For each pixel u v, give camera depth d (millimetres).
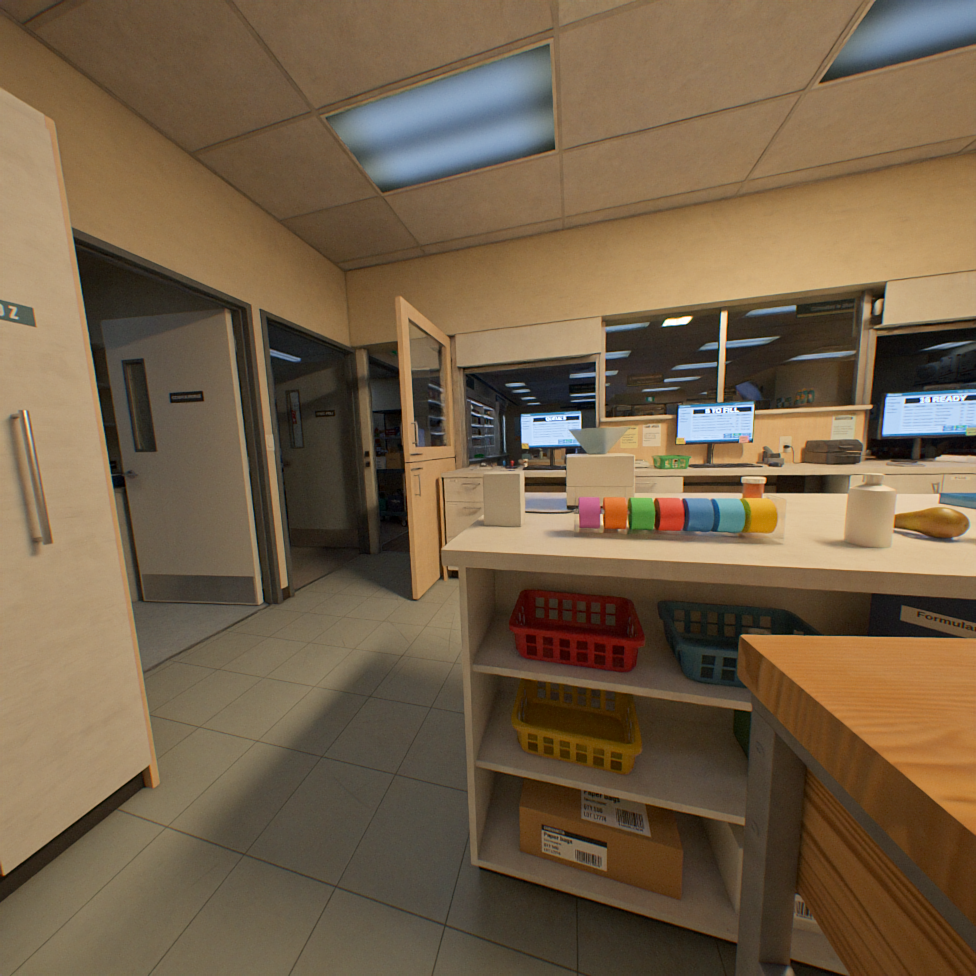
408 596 2549
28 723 865
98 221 1554
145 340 2337
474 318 2985
